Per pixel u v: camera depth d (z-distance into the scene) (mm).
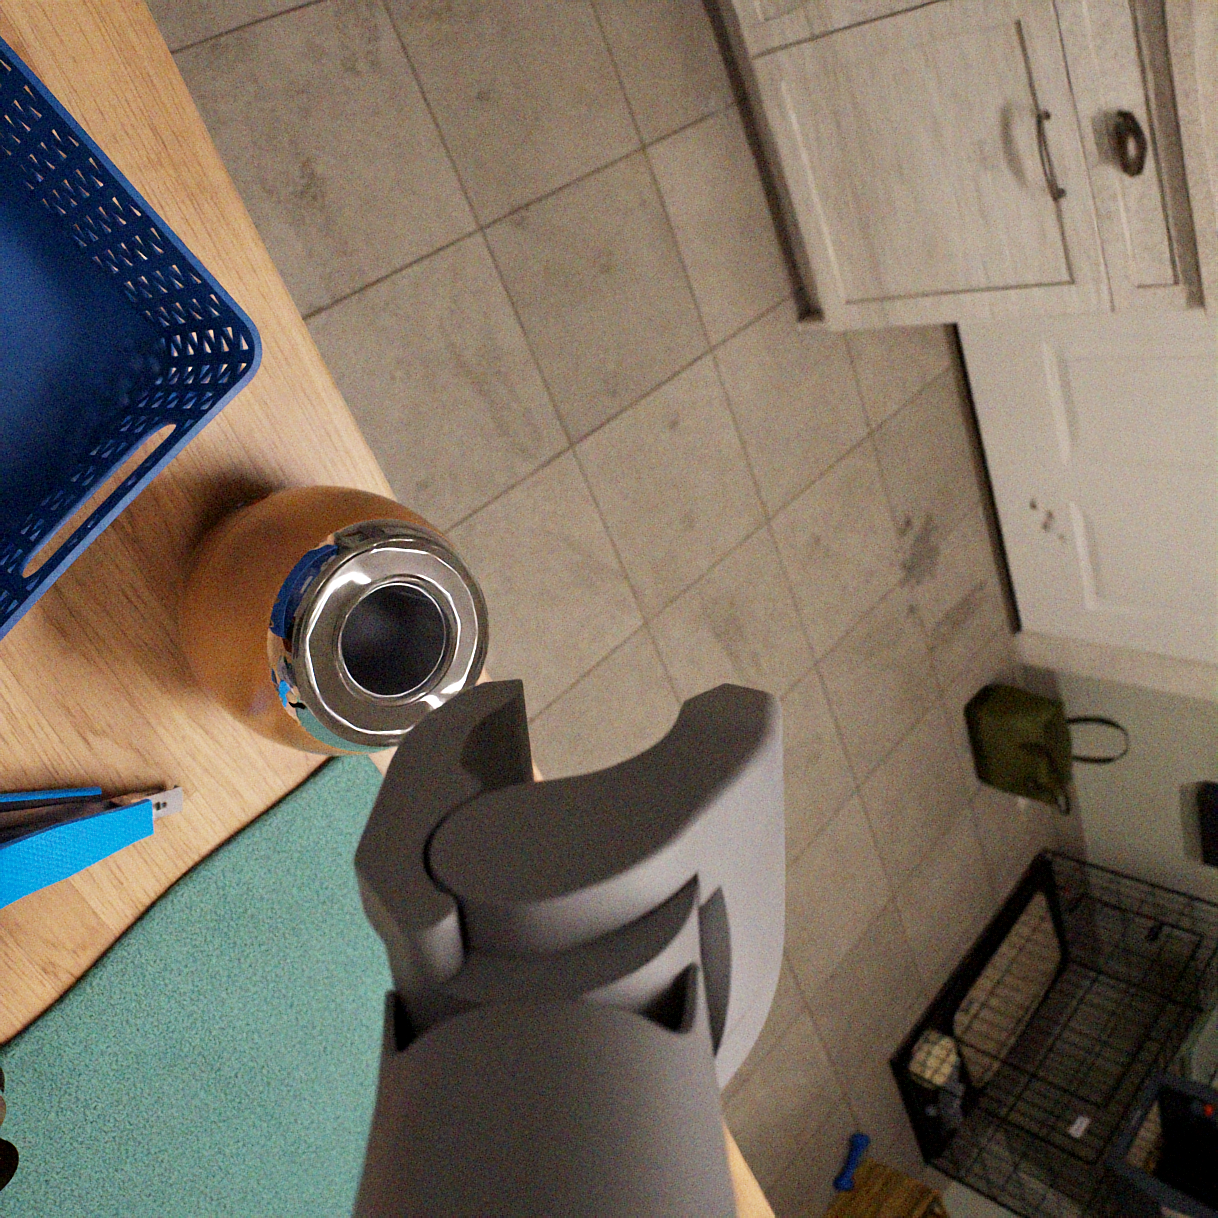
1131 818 3099
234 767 595
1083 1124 2491
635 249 1873
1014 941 3162
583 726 1956
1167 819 2991
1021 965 3228
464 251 1646
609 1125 151
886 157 1786
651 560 2010
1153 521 2474
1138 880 3061
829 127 1831
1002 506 2773
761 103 1986
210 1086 606
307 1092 652
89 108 491
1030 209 1655
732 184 2006
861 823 2616
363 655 548
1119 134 1446
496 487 1750
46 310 489
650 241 1893
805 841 2471
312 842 630
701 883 212
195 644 493
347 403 1554
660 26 1834
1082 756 2806
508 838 204
